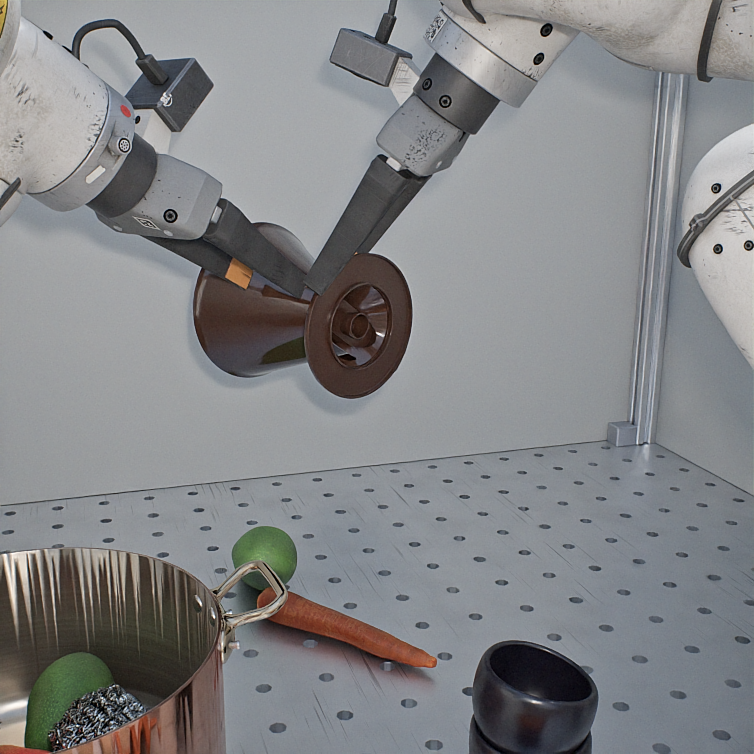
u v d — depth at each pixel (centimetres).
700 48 47.1
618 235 120.8
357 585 87.8
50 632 67.8
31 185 50.5
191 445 110.3
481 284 116.5
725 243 37.6
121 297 103.5
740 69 47.2
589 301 121.9
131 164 53.7
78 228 100.3
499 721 55.0
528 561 92.8
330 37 103.2
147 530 99.2
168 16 97.6
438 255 113.8
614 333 124.4
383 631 76.2
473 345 118.4
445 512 104.3
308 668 74.4
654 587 87.8
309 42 102.7
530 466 118.5
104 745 46.2
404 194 66.6
